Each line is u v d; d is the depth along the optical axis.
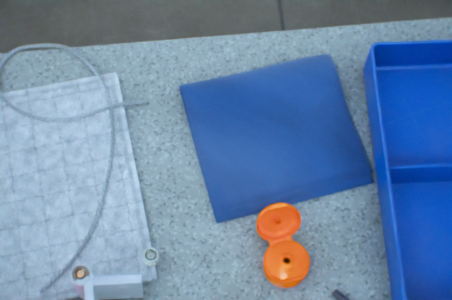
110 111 0.889
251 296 0.823
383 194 0.839
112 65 0.919
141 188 0.864
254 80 0.888
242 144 0.877
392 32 0.940
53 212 0.849
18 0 2.001
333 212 0.857
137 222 0.846
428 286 0.825
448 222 0.851
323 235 0.848
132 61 0.921
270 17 1.993
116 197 0.856
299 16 1.995
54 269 0.827
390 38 0.937
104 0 2.005
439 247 0.840
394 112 0.897
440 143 0.884
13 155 0.872
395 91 0.907
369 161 0.879
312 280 0.830
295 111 0.884
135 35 1.969
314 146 0.879
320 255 0.840
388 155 0.878
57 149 0.876
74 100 0.898
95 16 1.987
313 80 0.888
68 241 0.838
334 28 0.940
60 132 0.883
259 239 0.845
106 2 2.003
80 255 0.832
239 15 1.994
